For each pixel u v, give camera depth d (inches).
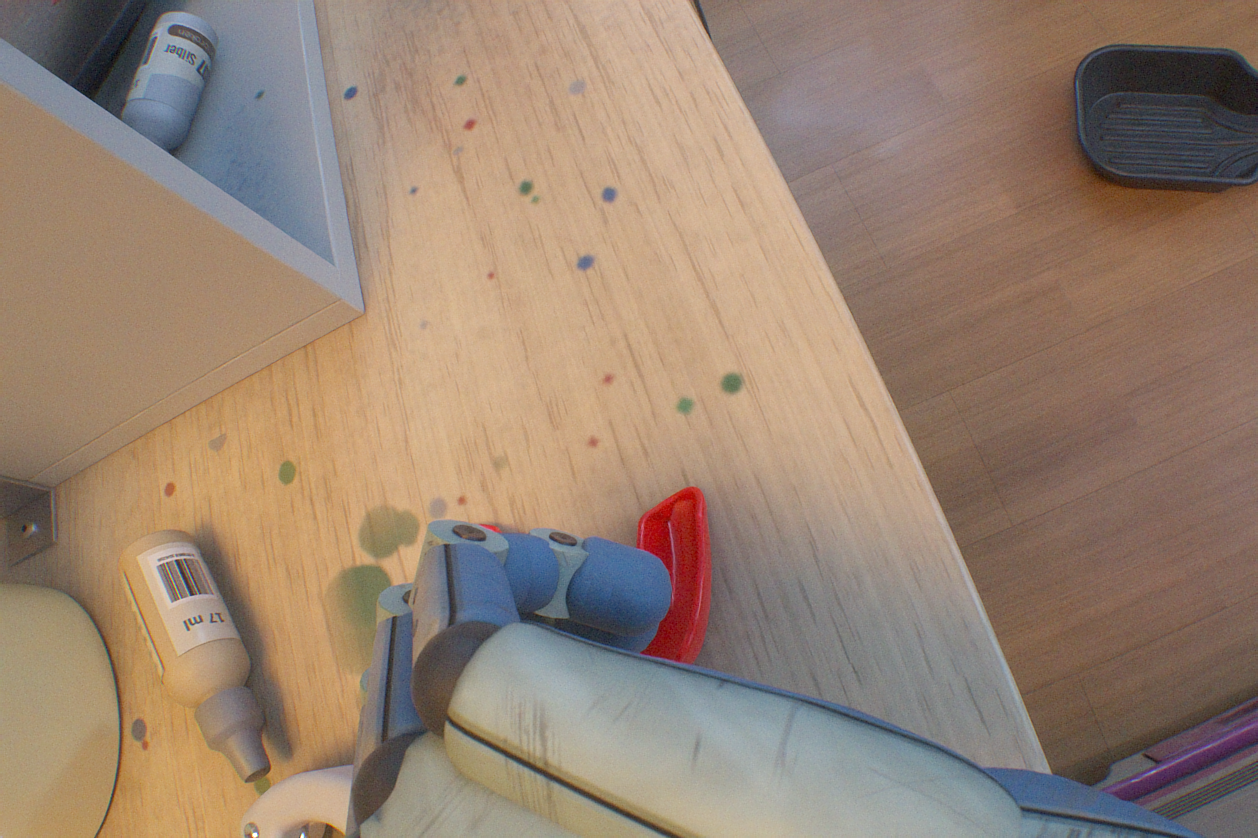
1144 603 34.31
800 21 48.96
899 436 7.18
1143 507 35.46
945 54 45.16
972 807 2.39
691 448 7.78
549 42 9.83
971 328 40.47
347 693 8.22
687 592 7.26
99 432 9.80
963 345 40.38
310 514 8.99
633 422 8.04
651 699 2.74
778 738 2.58
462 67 10.19
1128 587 34.74
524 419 8.44
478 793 2.84
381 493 8.75
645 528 7.21
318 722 8.24
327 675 8.36
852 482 7.21
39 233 6.51
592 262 8.69
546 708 2.74
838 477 7.26
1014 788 2.61
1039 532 36.77
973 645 6.50
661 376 8.08
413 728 3.42
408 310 9.33
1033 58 43.32
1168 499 35.16
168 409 9.89
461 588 3.53
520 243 9.08
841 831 2.36
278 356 9.69
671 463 7.80
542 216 9.09
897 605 6.79
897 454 7.15
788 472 7.42
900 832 2.33
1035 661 35.25
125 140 6.29
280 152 10.20
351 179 10.26
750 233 8.21
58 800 8.09
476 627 3.19
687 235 8.43
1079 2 43.32
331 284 8.96
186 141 11.03
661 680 2.82
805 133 46.61
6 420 8.80
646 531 7.21
